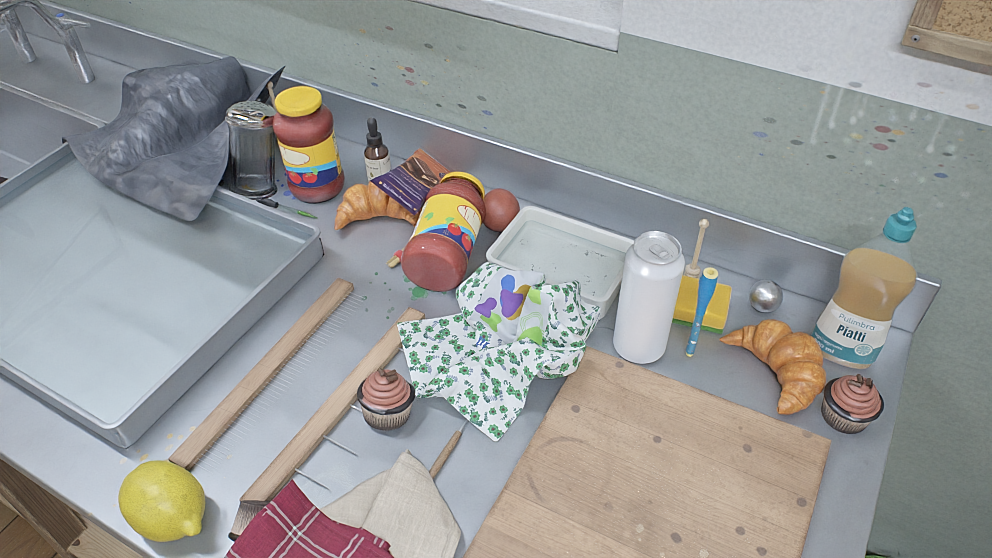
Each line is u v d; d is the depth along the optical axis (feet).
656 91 3.105
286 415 2.910
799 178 3.033
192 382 2.992
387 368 3.068
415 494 2.551
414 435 2.842
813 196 3.053
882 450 2.769
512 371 2.873
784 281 3.325
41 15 4.274
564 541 2.486
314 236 3.390
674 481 2.636
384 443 2.819
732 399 2.942
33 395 2.983
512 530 2.515
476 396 2.846
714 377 3.018
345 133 4.162
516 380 2.873
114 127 4.025
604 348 3.130
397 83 3.806
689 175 3.290
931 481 3.730
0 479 4.142
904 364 3.050
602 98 3.258
